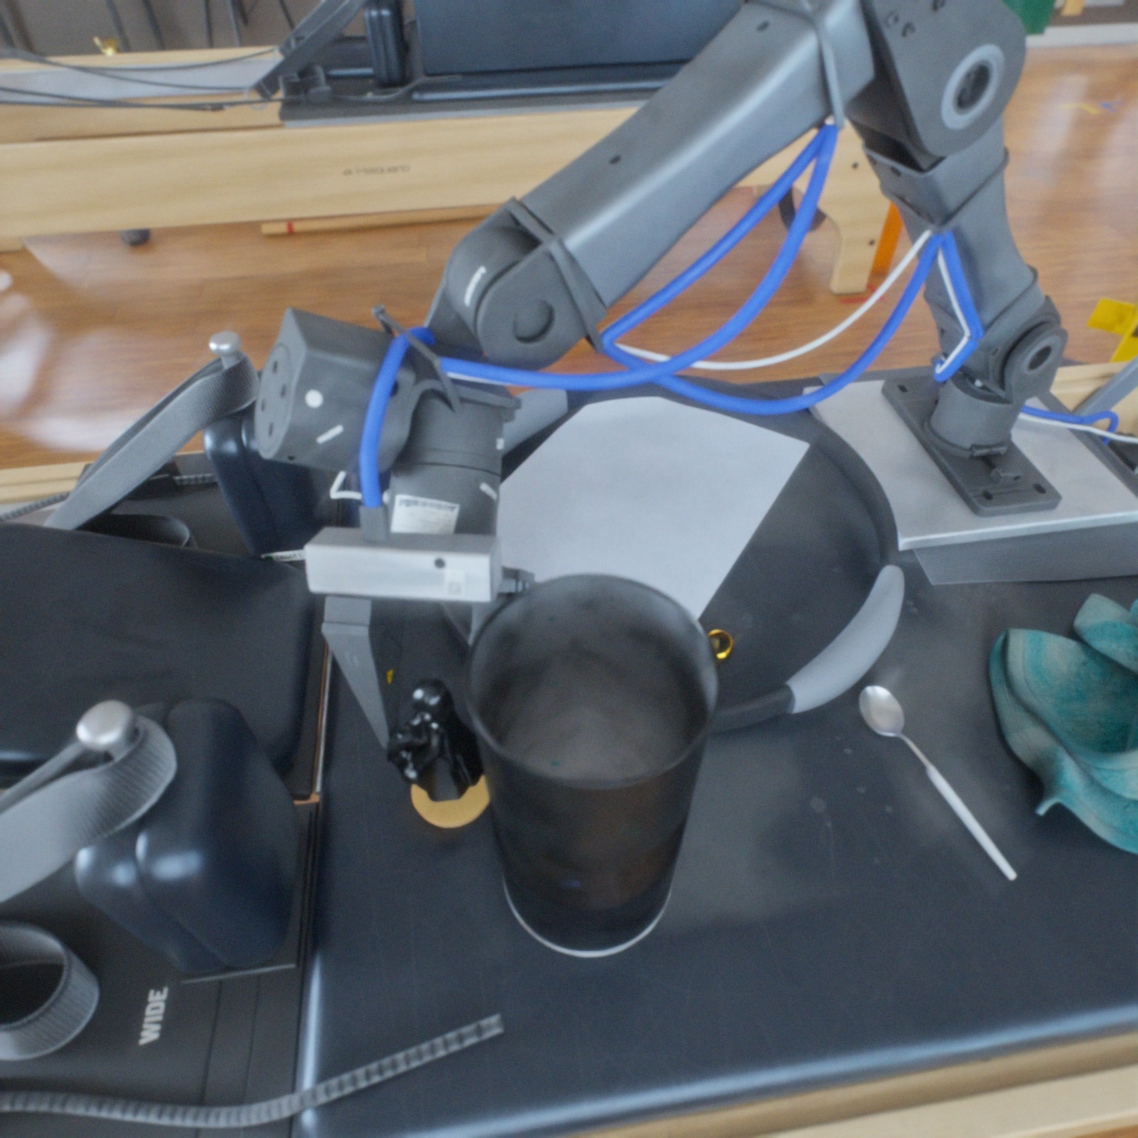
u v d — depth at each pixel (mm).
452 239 2204
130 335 1852
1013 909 428
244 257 2138
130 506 708
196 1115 381
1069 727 487
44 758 440
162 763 341
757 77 345
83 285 2033
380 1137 361
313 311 1924
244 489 565
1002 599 581
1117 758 439
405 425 389
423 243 2188
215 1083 398
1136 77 3224
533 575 452
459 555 348
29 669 464
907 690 526
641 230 366
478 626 394
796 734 503
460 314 397
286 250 2166
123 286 2027
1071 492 641
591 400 727
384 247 2173
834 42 344
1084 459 671
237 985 430
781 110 355
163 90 1945
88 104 1499
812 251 2126
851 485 674
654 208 361
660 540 626
